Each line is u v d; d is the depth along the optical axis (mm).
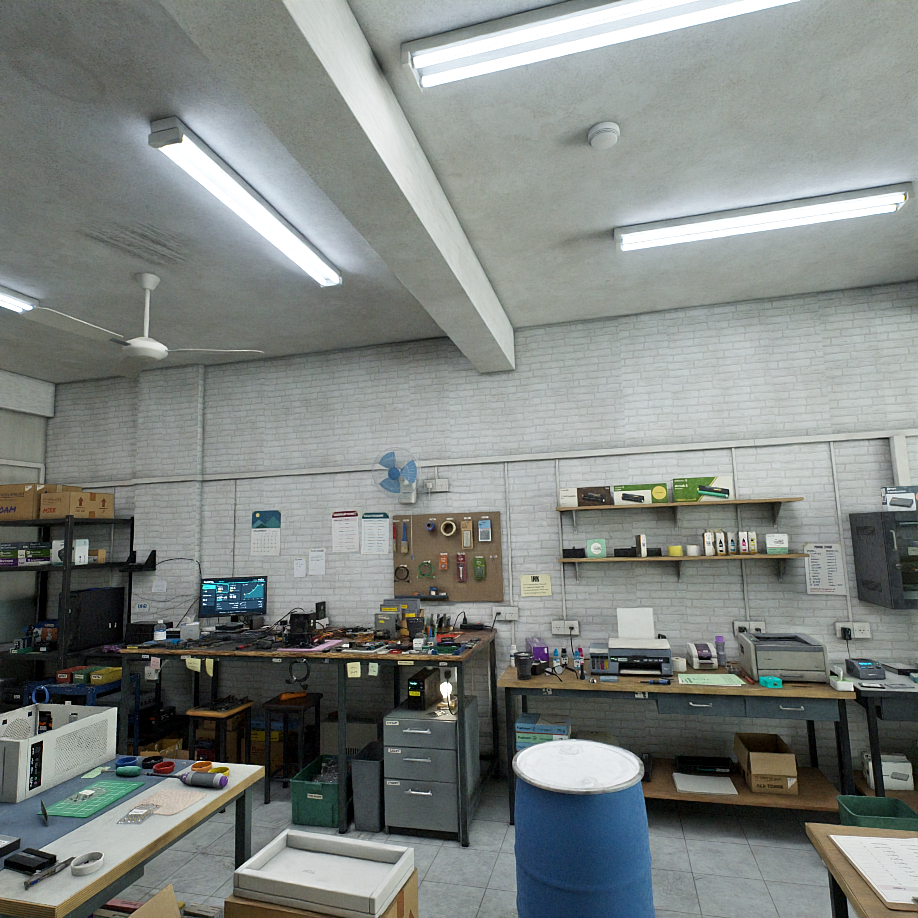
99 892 1430
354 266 3067
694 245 2958
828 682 2929
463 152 2179
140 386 4775
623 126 2066
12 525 4407
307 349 4387
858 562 3337
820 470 3500
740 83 1882
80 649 4230
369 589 4145
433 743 3047
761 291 3570
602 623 3721
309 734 3914
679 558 3414
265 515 4420
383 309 3661
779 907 2391
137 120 1960
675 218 2693
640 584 3689
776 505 3471
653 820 3135
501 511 3965
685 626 3596
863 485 3434
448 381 4164
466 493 4041
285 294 3390
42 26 1595
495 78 1829
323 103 1509
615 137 2068
